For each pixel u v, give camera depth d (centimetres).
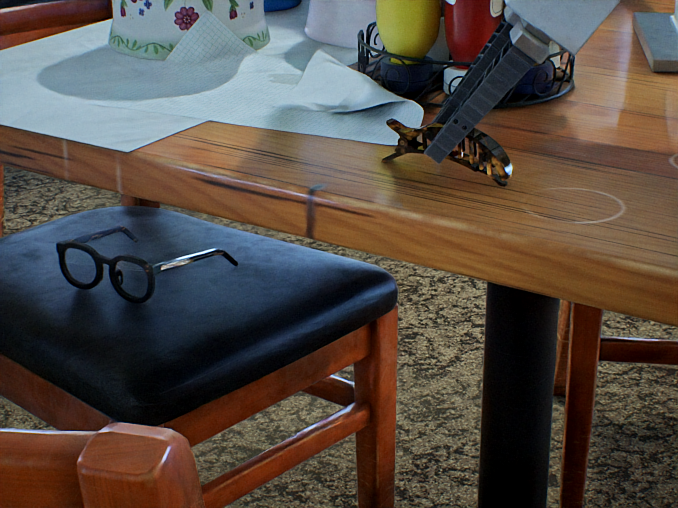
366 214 107.2
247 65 142.4
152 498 54.1
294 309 159.4
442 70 127.5
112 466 54.0
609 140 121.0
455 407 239.1
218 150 118.3
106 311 157.3
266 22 152.0
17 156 125.4
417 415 236.5
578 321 189.4
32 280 165.3
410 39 129.4
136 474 53.6
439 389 244.9
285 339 156.1
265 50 148.1
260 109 128.8
